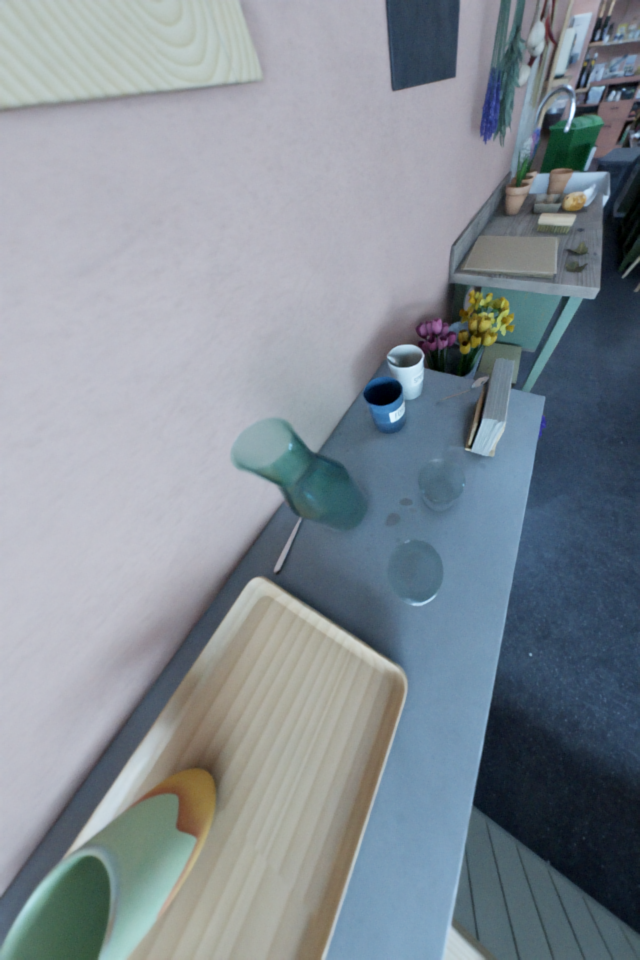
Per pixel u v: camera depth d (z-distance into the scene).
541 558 1.115
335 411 0.504
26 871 0.241
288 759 0.259
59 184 0.147
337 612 0.336
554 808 0.743
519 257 0.901
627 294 2.211
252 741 0.269
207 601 0.354
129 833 0.186
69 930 0.179
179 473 0.263
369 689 0.283
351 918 0.211
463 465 0.442
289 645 0.313
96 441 0.197
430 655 0.302
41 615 0.199
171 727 0.279
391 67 0.348
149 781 0.259
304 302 0.343
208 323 0.243
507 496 0.404
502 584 0.336
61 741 0.241
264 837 0.233
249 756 0.263
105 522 0.218
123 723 0.295
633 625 0.959
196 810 0.219
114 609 0.247
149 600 0.276
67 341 0.168
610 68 4.263
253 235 0.255
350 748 0.259
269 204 0.260
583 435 1.449
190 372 0.242
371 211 0.411
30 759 0.223
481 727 0.266
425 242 0.643
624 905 0.650
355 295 0.443
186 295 0.220
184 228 0.205
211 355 0.255
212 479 0.300
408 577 0.351
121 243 0.176
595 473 1.314
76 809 0.260
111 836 0.182
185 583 0.311
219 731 0.275
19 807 0.227
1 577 0.174
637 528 1.147
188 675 0.291
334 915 0.198
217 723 0.279
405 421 0.508
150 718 0.294
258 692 0.291
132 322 0.194
